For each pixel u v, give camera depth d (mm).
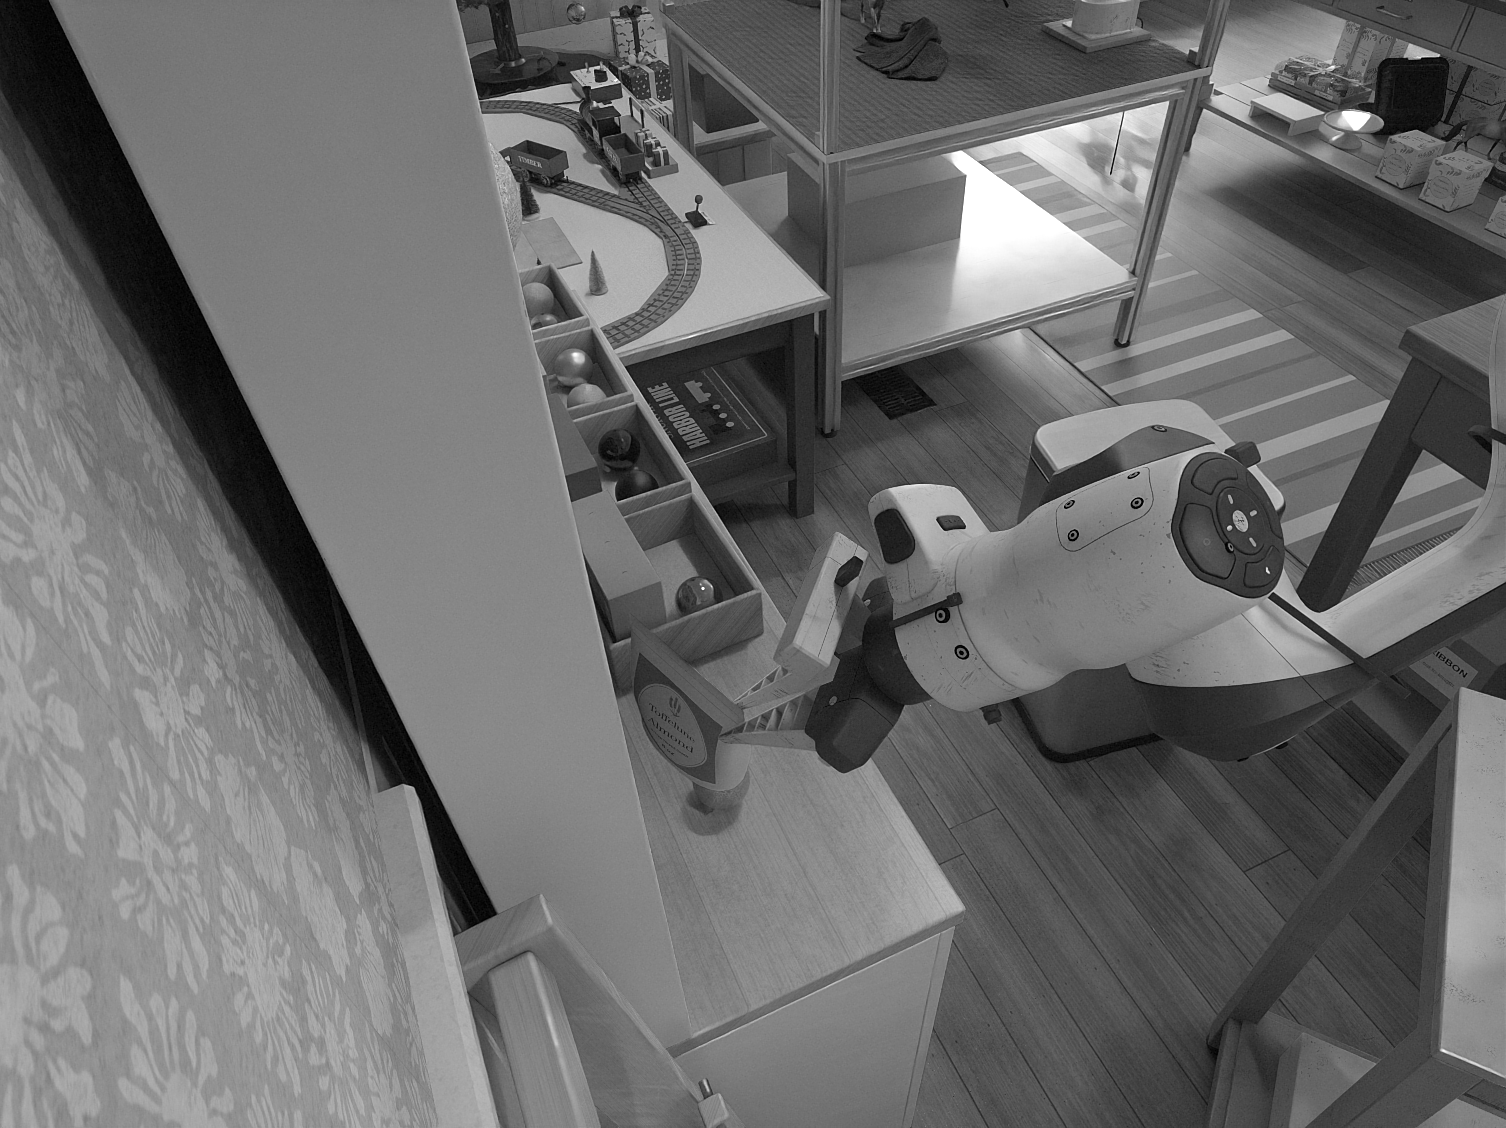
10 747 175
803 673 572
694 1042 917
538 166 2467
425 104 321
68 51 414
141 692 246
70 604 222
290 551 529
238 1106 218
